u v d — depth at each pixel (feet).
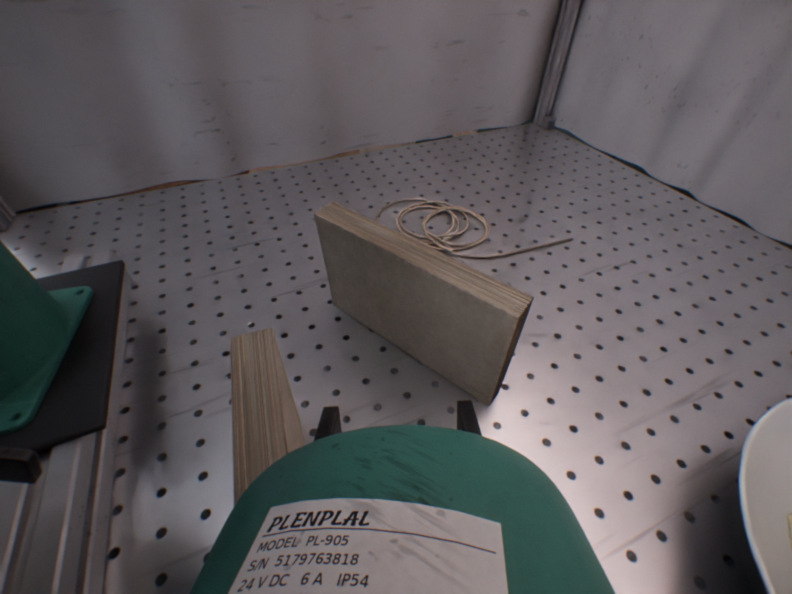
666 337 1.119
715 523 0.766
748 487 0.677
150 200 1.662
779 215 1.444
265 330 0.671
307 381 1.000
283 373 0.715
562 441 0.887
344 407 0.947
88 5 1.308
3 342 0.737
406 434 0.242
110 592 0.679
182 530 0.750
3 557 0.605
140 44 1.422
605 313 1.188
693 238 1.484
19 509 0.658
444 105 2.072
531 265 1.356
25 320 0.778
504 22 1.931
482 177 1.841
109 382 0.829
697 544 0.740
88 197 1.661
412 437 0.238
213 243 1.437
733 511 0.782
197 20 1.428
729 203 1.603
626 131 1.929
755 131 1.443
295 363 1.042
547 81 2.189
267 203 1.651
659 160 1.808
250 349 0.640
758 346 1.097
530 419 0.927
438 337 0.913
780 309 1.206
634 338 1.115
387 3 1.674
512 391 0.983
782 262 1.379
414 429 0.249
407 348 1.049
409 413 0.936
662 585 0.693
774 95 1.363
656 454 0.867
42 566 0.597
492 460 0.229
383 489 0.198
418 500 0.191
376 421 0.920
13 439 0.725
